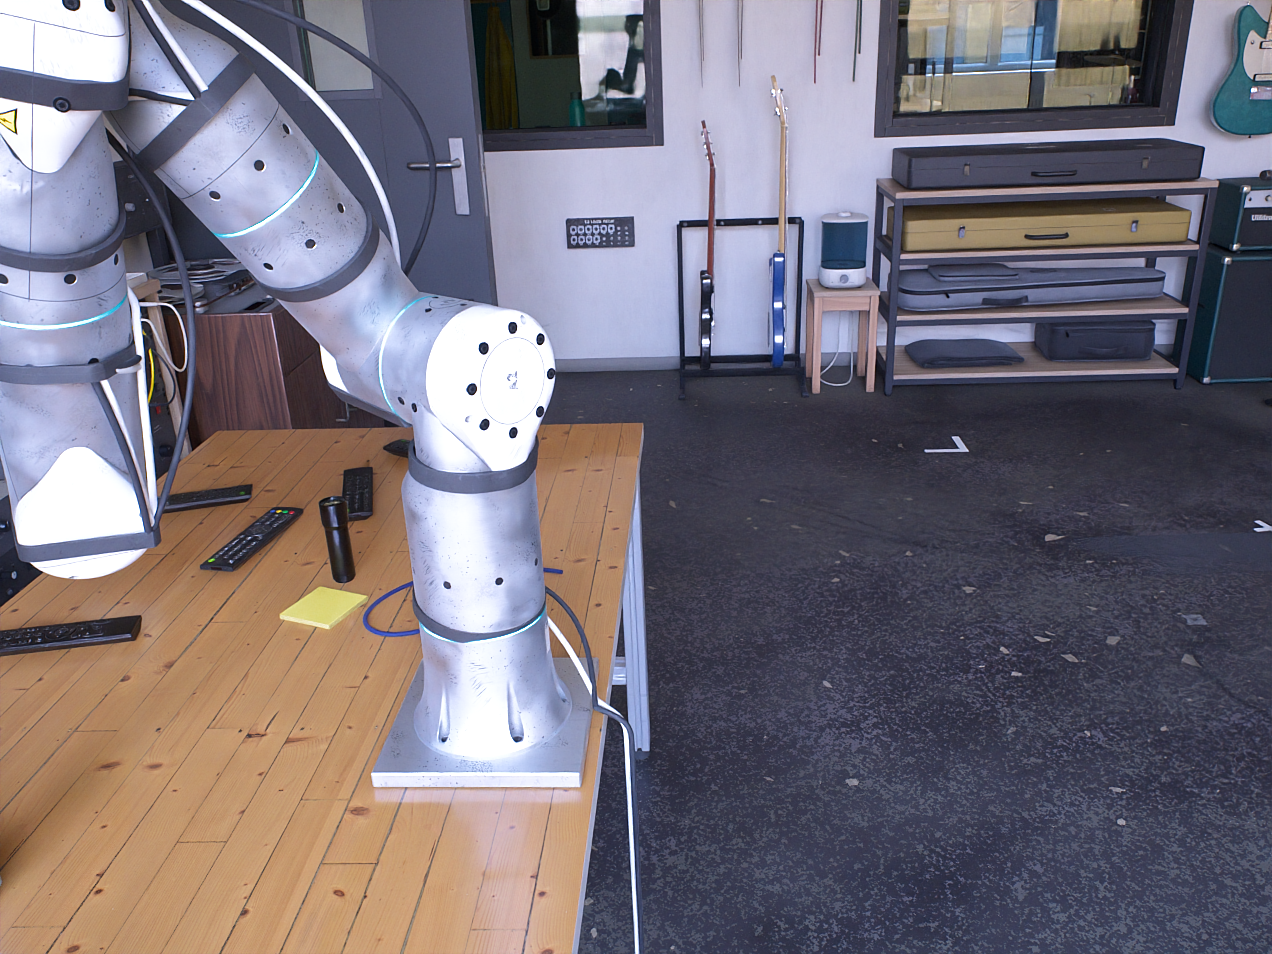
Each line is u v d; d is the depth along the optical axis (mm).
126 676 1183
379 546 1467
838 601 2689
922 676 2363
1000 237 3957
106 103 637
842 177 4302
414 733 1033
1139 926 1691
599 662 1170
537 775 969
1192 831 1883
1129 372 4101
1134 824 1905
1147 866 1810
